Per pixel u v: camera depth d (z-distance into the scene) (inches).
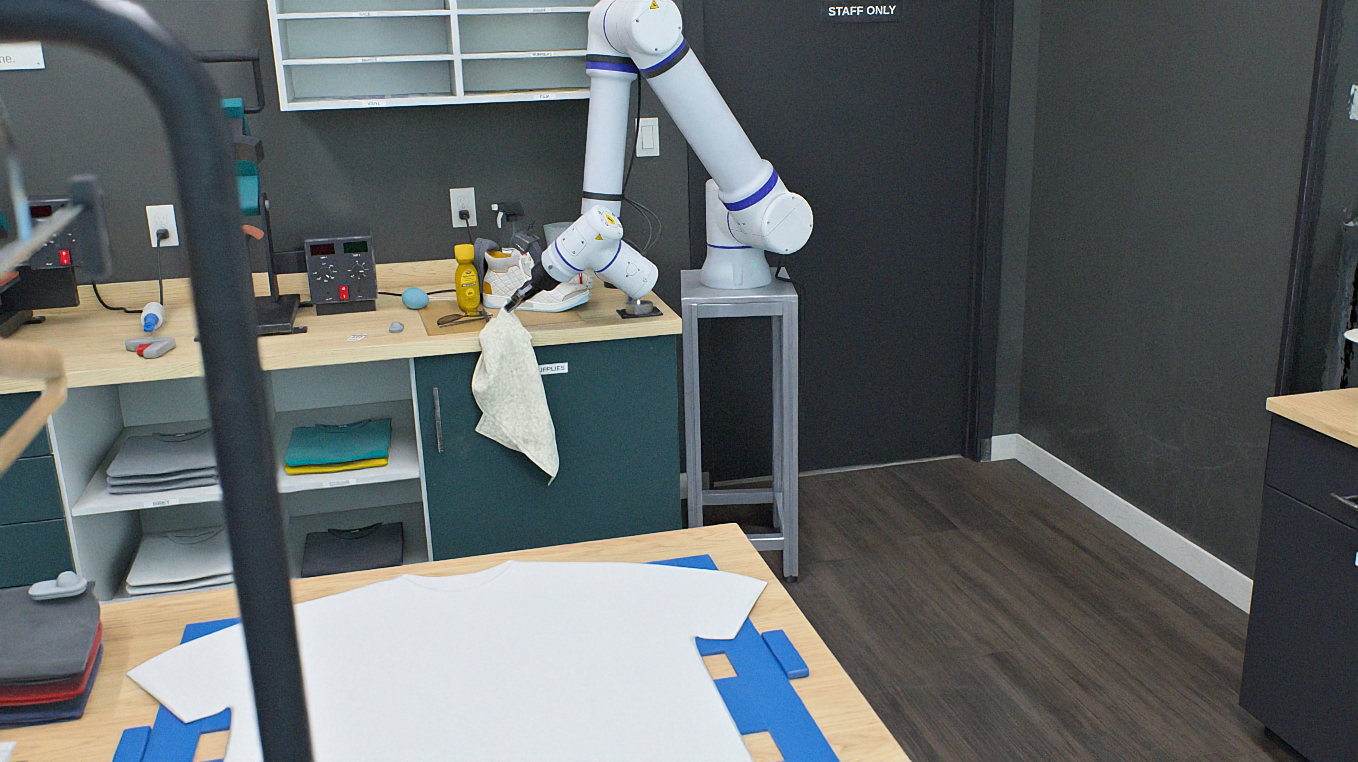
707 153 114.19
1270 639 95.65
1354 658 87.06
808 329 157.37
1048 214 153.05
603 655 55.13
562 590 61.57
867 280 157.56
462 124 136.24
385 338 114.98
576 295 123.26
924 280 159.66
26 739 50.38
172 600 62.50
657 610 59.25
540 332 116.10
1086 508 149.28
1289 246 112.14
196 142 18.25
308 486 116.51
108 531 123.82
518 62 135.61
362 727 49.92
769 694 51.88
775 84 147.19
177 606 61.82
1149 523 137.30
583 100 138.92
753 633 57.10
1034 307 158.68
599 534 124.54
